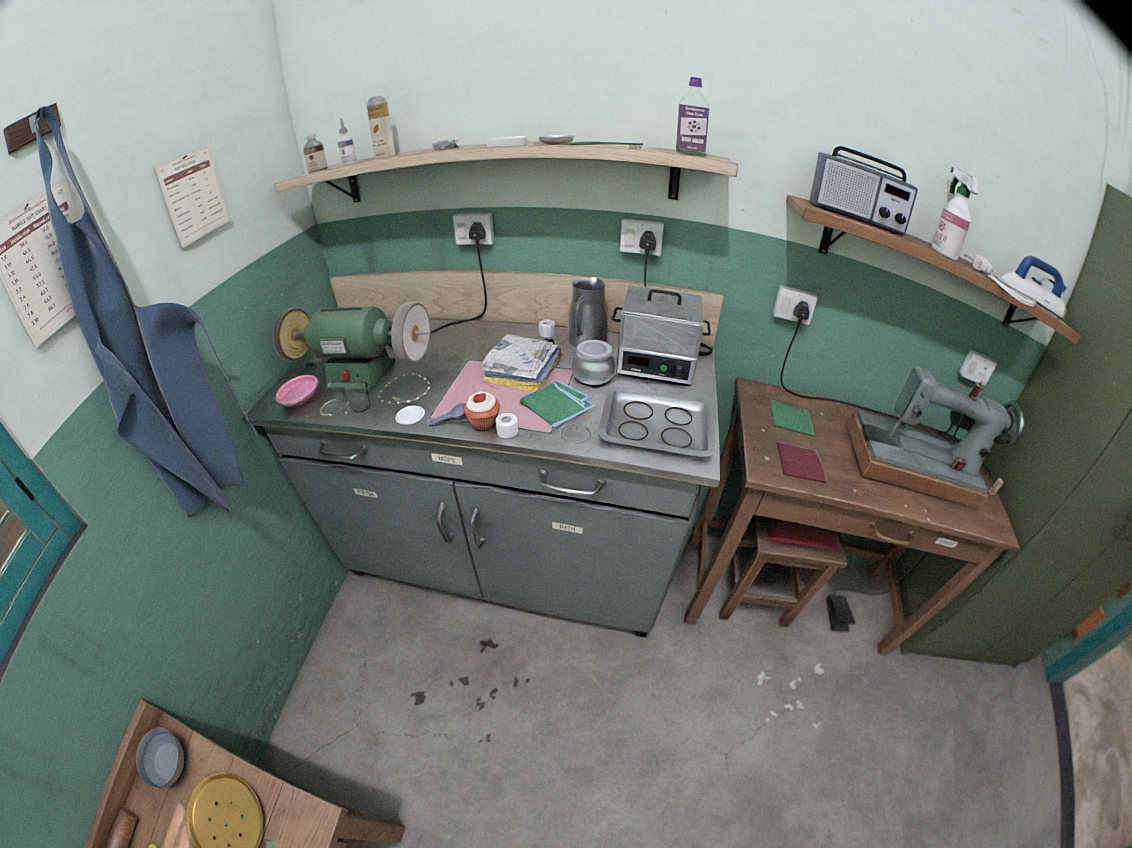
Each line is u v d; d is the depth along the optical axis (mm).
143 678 842
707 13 485
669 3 488
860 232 665
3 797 389
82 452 626
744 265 972
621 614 1430
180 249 711
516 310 1236
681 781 1271
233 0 393
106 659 731
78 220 429
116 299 564
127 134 426
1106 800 752
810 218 688
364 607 1687
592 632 1601
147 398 689
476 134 850
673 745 1344
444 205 1026
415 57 681
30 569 549
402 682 1506
